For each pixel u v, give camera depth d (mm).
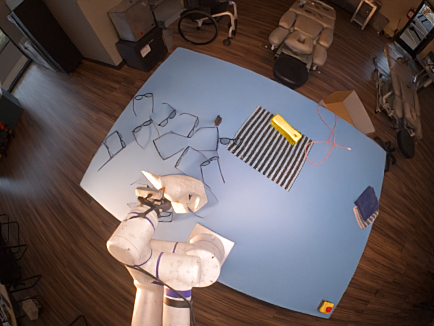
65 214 1671
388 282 1358
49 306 1285
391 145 1843
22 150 1920
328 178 947
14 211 1645
